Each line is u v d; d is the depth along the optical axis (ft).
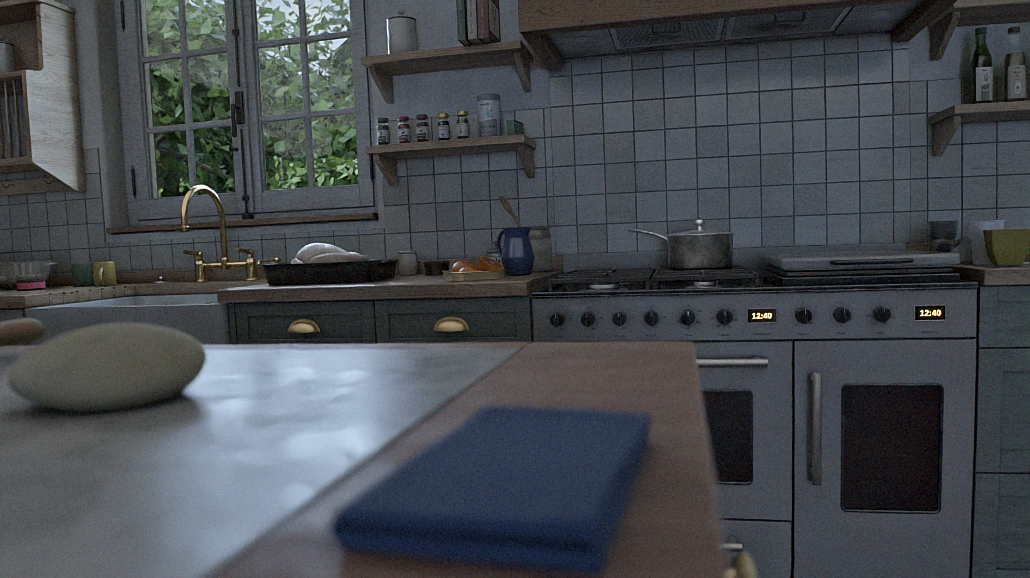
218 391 1.610
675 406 1.300
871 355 5.695
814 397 5.640
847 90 7.426
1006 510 5.612
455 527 0.695
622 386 1.495
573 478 0.784
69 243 9.725
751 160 7.702
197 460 1.073
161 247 9.402
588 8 6.369
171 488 0.947
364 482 0.947
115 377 1.421
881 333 5.676
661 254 7.792
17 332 2.269
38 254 9.858
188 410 1.423
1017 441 5.549
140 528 0.808
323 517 0.827
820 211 7.594
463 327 6.389
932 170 7.320
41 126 8.874
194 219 9.669
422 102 8.478
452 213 8.485
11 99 9.772
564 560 0.666
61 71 9.180
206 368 1.942
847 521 5.851
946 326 5.564
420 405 1.393
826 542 5.903
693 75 7.752
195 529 0.802
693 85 7.761
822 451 5.845
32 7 9.019
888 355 5.667
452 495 0.762
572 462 0.852
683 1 6.188
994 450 5.569
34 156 8.769
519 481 0.795
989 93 6.824
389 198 8.641
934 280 5.729
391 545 0.718
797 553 5.963
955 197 7.293
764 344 5.869
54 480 0.985
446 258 8.553
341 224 8.846
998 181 7.187
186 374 1.521
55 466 1.062
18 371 1.425
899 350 5.645
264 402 1.474
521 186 8.276
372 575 0.675
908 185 7.381
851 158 7.481
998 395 5.527
